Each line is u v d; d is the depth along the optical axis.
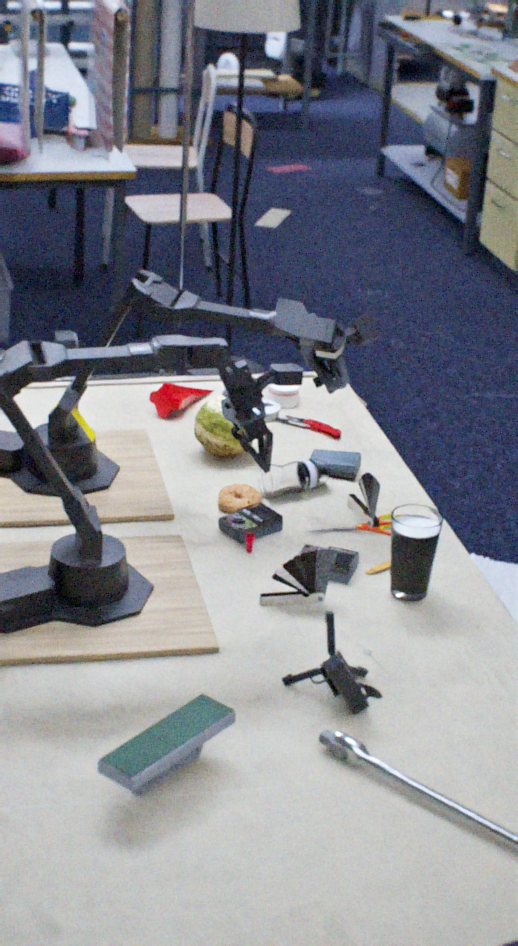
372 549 2.796
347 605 2.614
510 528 4.692
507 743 2.275
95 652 2.414
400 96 10.225
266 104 9.763
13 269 6.607
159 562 2.682
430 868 2.010
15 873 1.957
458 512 4.771
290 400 3.335
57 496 2.881
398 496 2.993
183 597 2.580
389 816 2.106
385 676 2.422
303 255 6.989
